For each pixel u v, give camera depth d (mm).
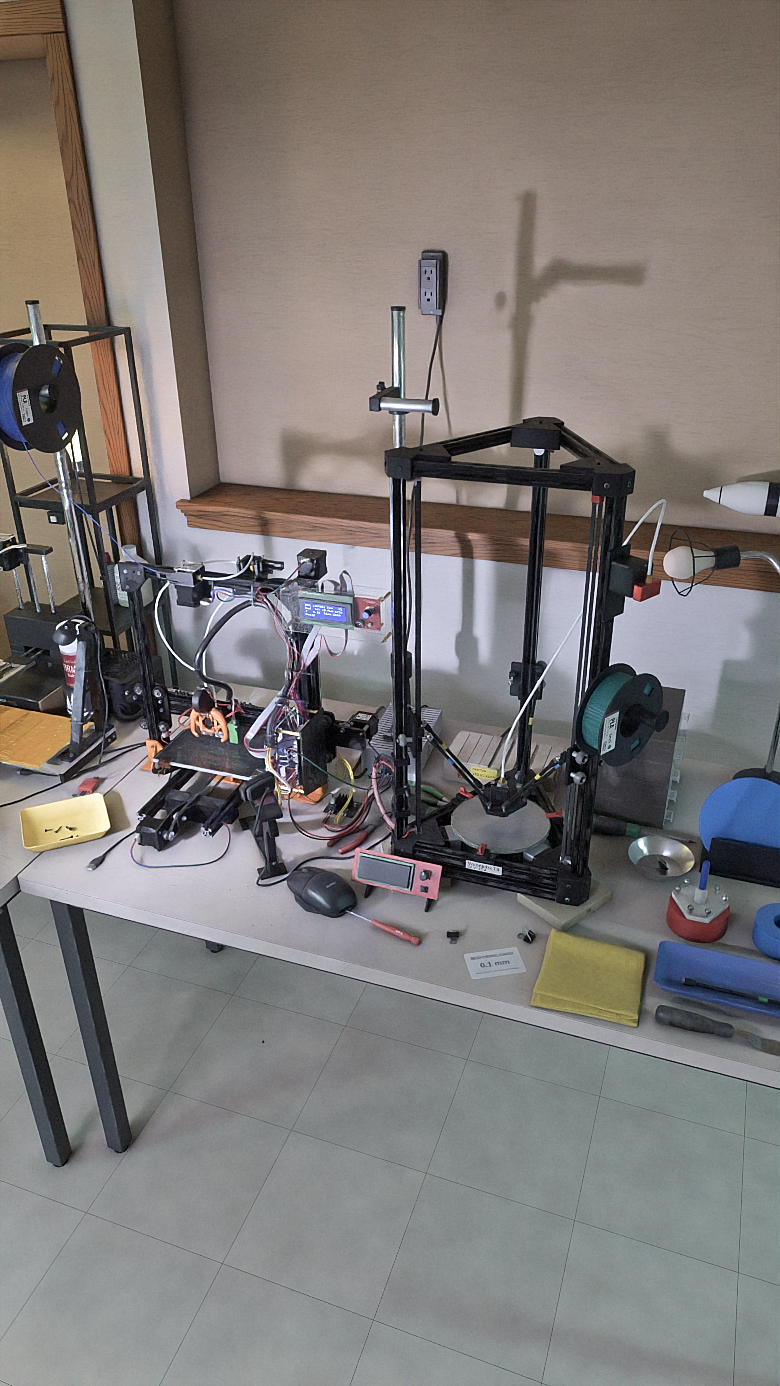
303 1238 1851
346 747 1810
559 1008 1364
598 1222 1871
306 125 1973
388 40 1852
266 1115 2095
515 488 2171
